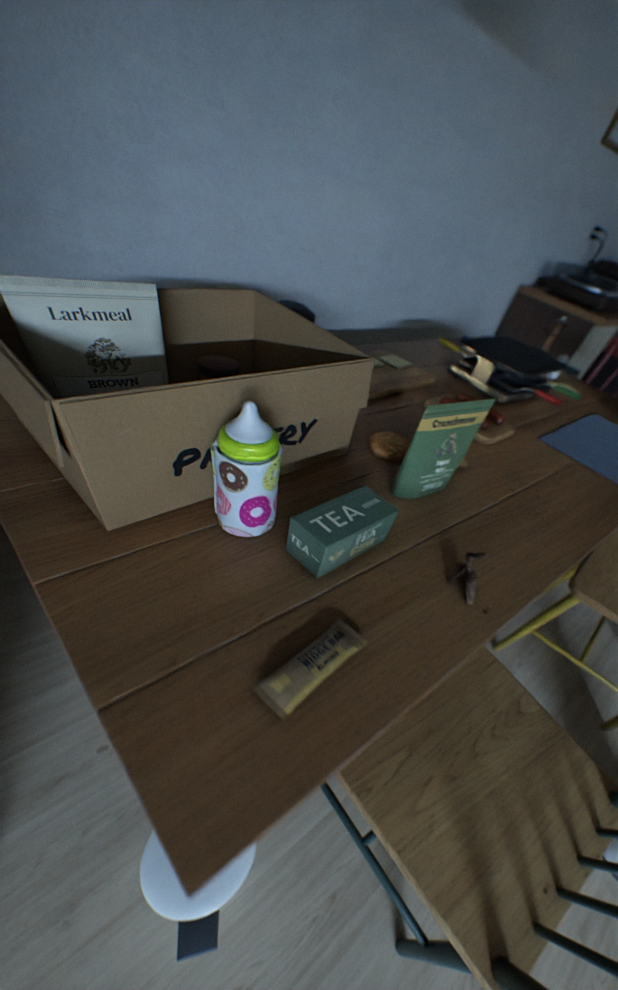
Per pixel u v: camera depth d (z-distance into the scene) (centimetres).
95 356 51.1
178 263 107.7
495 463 81.5
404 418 86.9
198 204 100.9
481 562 58.9
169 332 63.5
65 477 52.3
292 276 130.4
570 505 76.2
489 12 109.2
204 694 37.2
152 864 59.8
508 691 75.4
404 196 133.9
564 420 107.0
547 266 215.3
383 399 91.4
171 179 94.1
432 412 53.7
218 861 29.1
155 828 29.7
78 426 35.9
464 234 162.5
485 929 50.3
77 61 73.8
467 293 190.9
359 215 129.1
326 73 97.3
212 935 56.8
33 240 87.5
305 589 48.3
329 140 108.2
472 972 48.5
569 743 70.6
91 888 74.2
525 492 75.9
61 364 49.8
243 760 34.1
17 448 54.5
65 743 89.1
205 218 104.0
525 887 54.3
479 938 49.6
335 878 82.9
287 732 36.4
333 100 102.2
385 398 92.0
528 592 56.5
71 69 74.0
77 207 87.9
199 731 34.9
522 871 55.6
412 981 74.8
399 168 125.8
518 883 54.5
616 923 87.9
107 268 99.1
